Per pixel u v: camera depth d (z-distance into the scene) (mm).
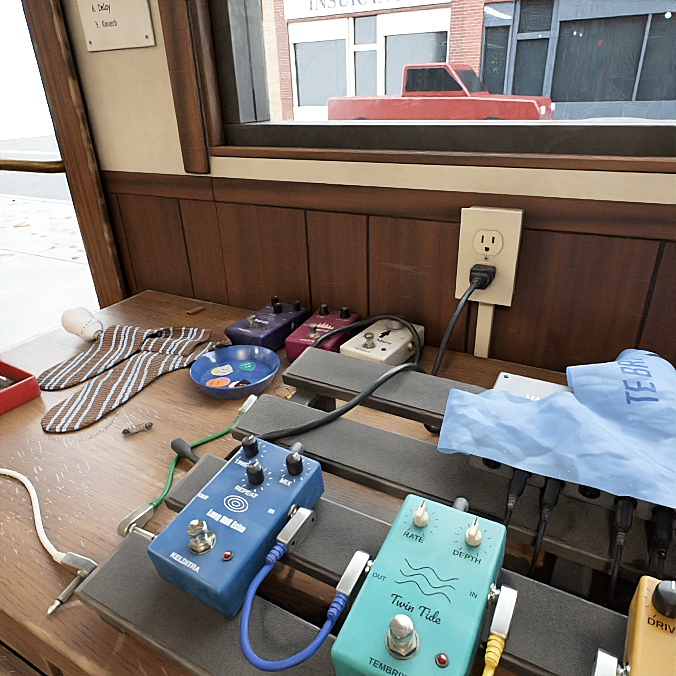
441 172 641
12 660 538
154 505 464
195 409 616
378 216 707
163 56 768
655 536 327
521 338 679
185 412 611
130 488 497
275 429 475
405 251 708
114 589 359
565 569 352
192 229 883
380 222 708
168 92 790
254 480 369
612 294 603
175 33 731
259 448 403
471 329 708
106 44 805
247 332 720
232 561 324
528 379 439
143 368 694
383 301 758
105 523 457
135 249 974
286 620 328
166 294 970
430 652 268
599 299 613
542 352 673
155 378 686
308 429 465
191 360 705
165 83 786
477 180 624
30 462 537
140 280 1004
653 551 339
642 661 254
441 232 673
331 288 793
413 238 695
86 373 695
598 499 362
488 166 614
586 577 346
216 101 777
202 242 884
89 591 360
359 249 742
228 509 358
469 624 277
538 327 662
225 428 580
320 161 715
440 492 396
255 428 479
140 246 964
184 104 773
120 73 820
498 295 633
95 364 717
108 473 517
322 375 534
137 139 860
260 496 364
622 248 579
